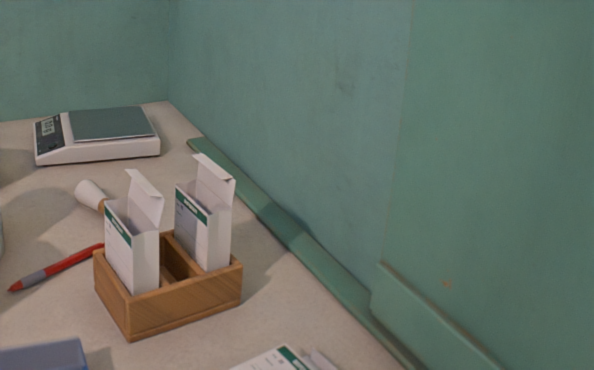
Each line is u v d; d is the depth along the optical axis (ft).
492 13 1.375
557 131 1.218
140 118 3.292
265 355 1.682
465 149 1.490
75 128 3.162
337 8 2.164
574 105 1.172
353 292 2.027
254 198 2.658
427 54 1.601
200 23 3.319
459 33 1.484
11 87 3.517
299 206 2.513
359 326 1.909
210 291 1.953
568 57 1.180
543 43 1.241
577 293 1.168
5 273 2.195
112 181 2.878
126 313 1.834
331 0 2.193
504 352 1.369
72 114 3.339
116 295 1.898
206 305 1.961
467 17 1.453
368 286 2.095
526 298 1.307
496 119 1.387
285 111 2.565
